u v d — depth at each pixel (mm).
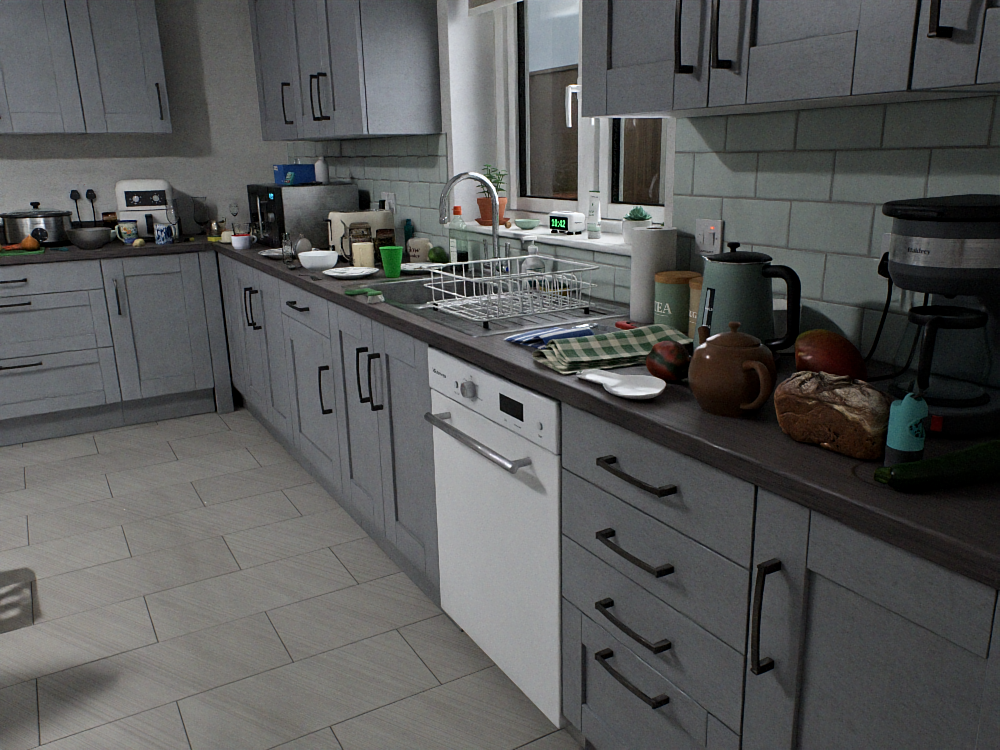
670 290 1921
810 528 1111
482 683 2147
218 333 4335
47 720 2058
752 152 1845
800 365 1366
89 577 2745
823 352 1338
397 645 2321
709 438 1242
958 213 1139
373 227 3354
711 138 1943
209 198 4730
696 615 1347
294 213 3672
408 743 1939
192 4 4471
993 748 936
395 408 2412
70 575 2762
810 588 1141
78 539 3020
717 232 1959
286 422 3529
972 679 955
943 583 955
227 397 4435
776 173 1795
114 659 2295
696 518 1309
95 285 3997
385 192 3694
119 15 4050
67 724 2041
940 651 984
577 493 1602
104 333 4064
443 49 3032
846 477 1088
